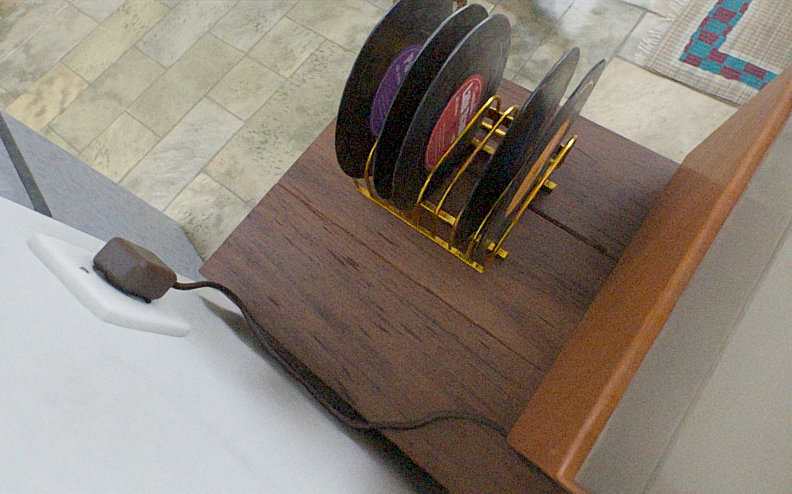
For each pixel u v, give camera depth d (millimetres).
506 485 324
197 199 1341
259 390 293
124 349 198
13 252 207
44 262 221
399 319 379
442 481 330
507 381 349
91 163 1447
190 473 148
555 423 242
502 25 295
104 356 179
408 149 284
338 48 1487
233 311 498
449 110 306
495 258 387
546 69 1346
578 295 367
